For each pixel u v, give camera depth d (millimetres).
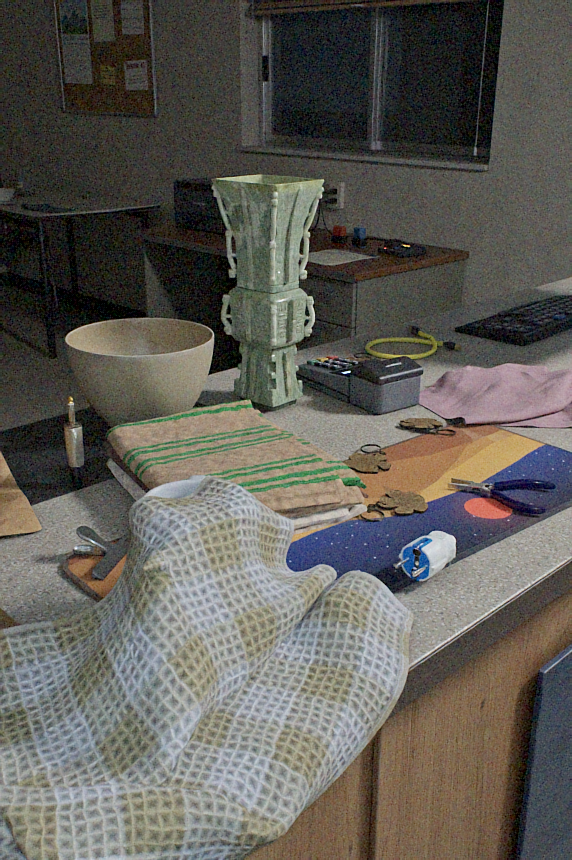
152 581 612
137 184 4938
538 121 3166
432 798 830
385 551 833
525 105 3186
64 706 614
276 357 1175
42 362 4596
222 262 4273
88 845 489
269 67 4175
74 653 661
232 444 960
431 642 705
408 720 742
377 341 1511
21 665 650
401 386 1192
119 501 937
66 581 787
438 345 1510
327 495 870
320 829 704
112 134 4983
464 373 1270
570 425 1149
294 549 835
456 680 801
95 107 5008
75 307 5563
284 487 859
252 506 696
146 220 4824
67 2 4938
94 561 812
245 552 673
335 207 3909
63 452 1057
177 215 3987
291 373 1202
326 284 3177
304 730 604
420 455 1050
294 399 1213
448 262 3437
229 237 1149
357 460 1026
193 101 4434
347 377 1226
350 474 905
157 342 1186
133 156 4898
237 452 933
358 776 724
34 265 5984
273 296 1133
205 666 599
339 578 740
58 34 5078
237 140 4281
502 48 3194
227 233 1147
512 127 3243
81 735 589
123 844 495
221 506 679
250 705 628
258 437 979
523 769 968
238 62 4143
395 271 3207
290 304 1149
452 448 1071
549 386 1210
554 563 823
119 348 1177
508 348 1496
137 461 924
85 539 812
